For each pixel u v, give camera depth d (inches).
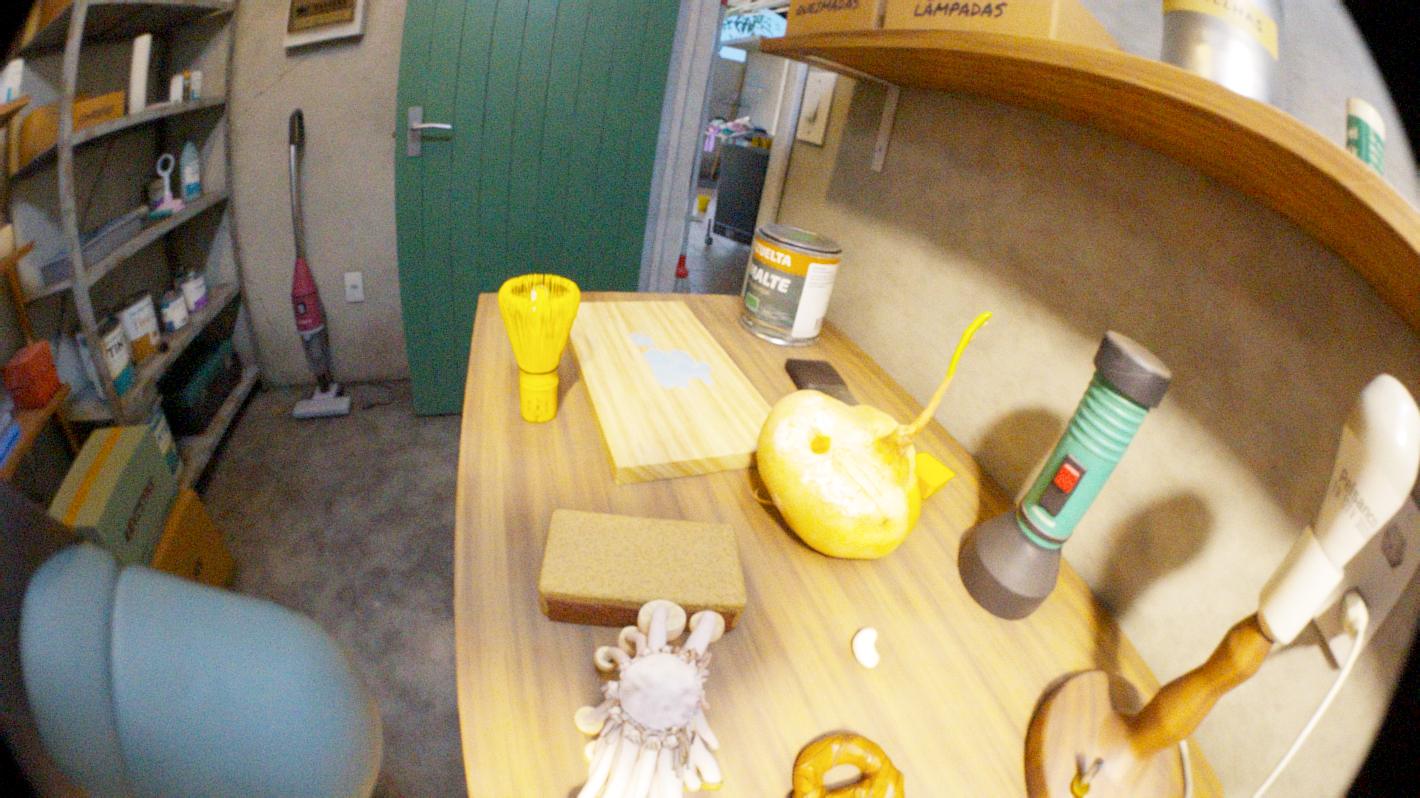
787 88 27.73
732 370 18.90
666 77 51.81
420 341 59.94
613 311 21.75
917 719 8.68
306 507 47.65
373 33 43.21
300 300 53.25
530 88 47.54
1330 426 4.12
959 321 18.47
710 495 14.08
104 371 22.64
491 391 16.54
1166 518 9.78
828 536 11.07
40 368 13.96
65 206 12.91
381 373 71.14
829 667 9.81
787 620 10.82
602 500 13.24
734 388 17.82
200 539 31.11
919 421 10.17
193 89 30.78
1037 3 7.38
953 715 8.72
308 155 48.95
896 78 17.82
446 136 47.20
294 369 64.72
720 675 9.41
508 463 13.76
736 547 11.06
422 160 47.69
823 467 10.63
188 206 36.58
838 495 10.49
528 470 13.68
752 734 8.31
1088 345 12.77
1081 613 11.26
